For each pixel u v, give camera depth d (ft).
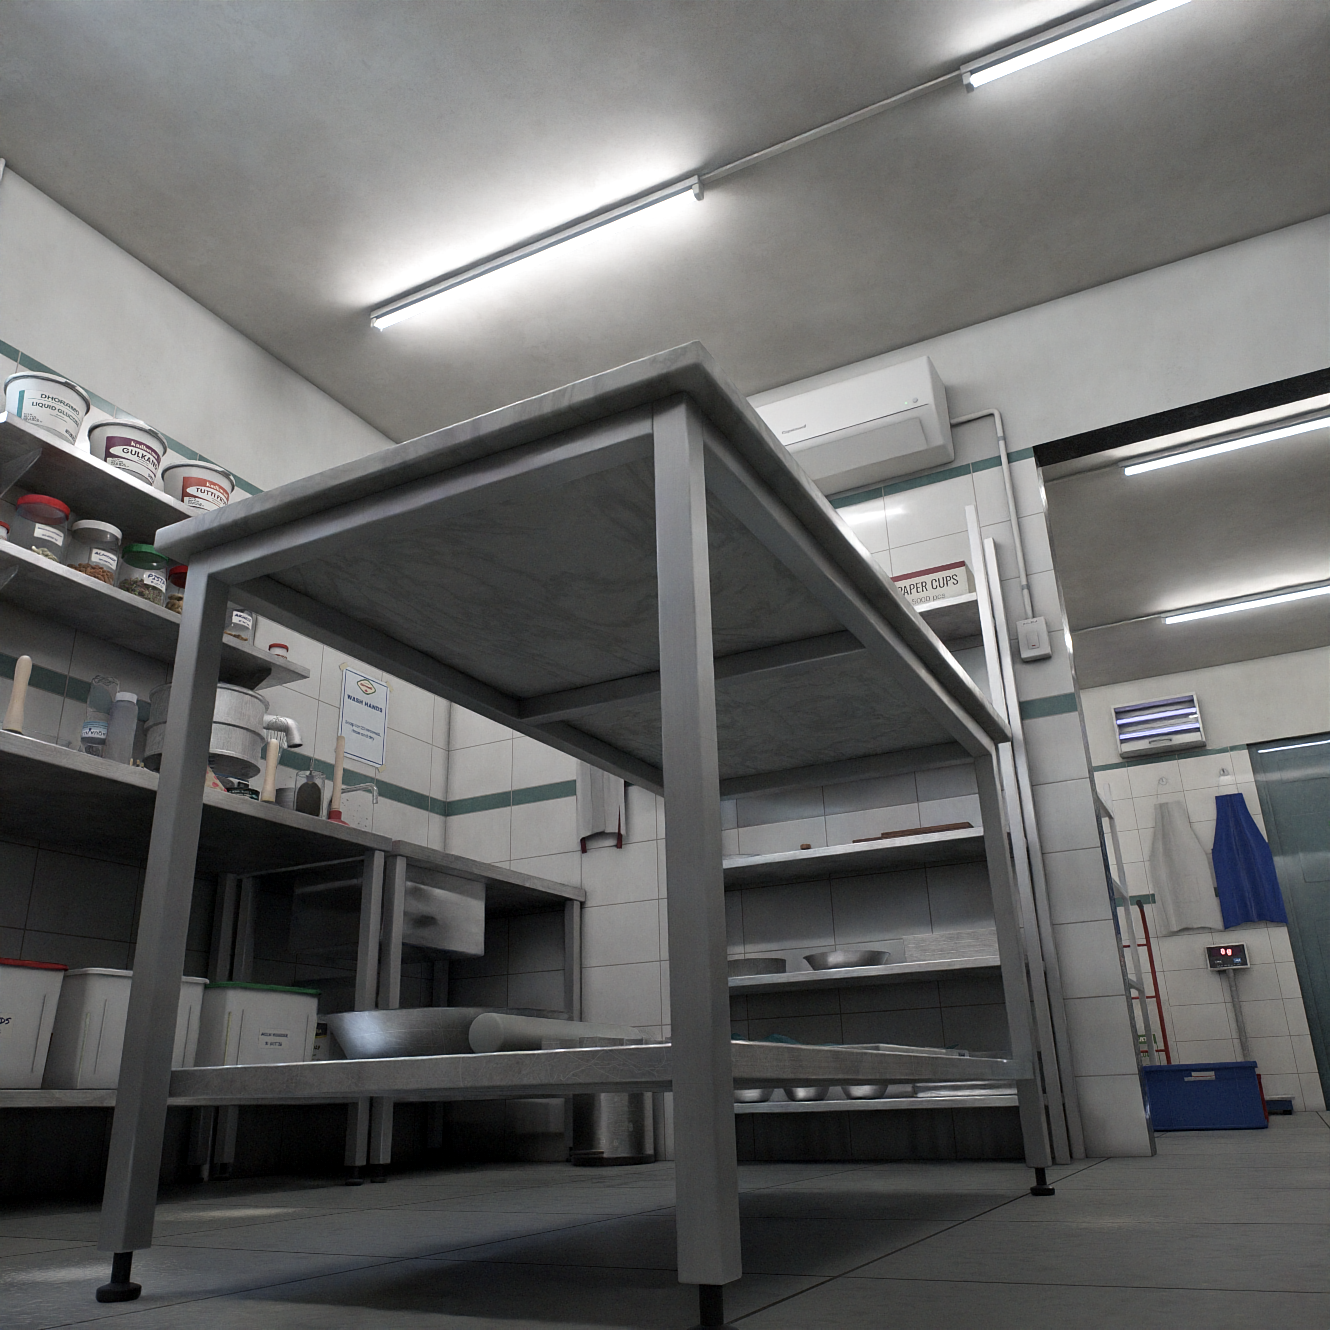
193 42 8.973
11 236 10.000
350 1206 7.003
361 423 13.982
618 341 12.720
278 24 8.850
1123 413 11.469
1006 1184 7.171
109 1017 7.628
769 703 6.564
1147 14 8.761
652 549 4.693
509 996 12.729
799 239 11.278
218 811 8.436
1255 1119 13.770
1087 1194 6.305
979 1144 9.975
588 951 12.435
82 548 10.054
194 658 4.391
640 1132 10.863
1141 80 9.572
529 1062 3.290
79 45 8.957
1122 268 11.794
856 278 11.842
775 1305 3.271
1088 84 9.601
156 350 11.259
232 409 12.048
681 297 12.050
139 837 9.160
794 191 10.674
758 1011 11.312
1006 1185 7.097
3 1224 6.282
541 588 5.017
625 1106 10.868
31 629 9.455
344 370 13.068
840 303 12.211
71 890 9.320
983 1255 4.122
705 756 3.224
